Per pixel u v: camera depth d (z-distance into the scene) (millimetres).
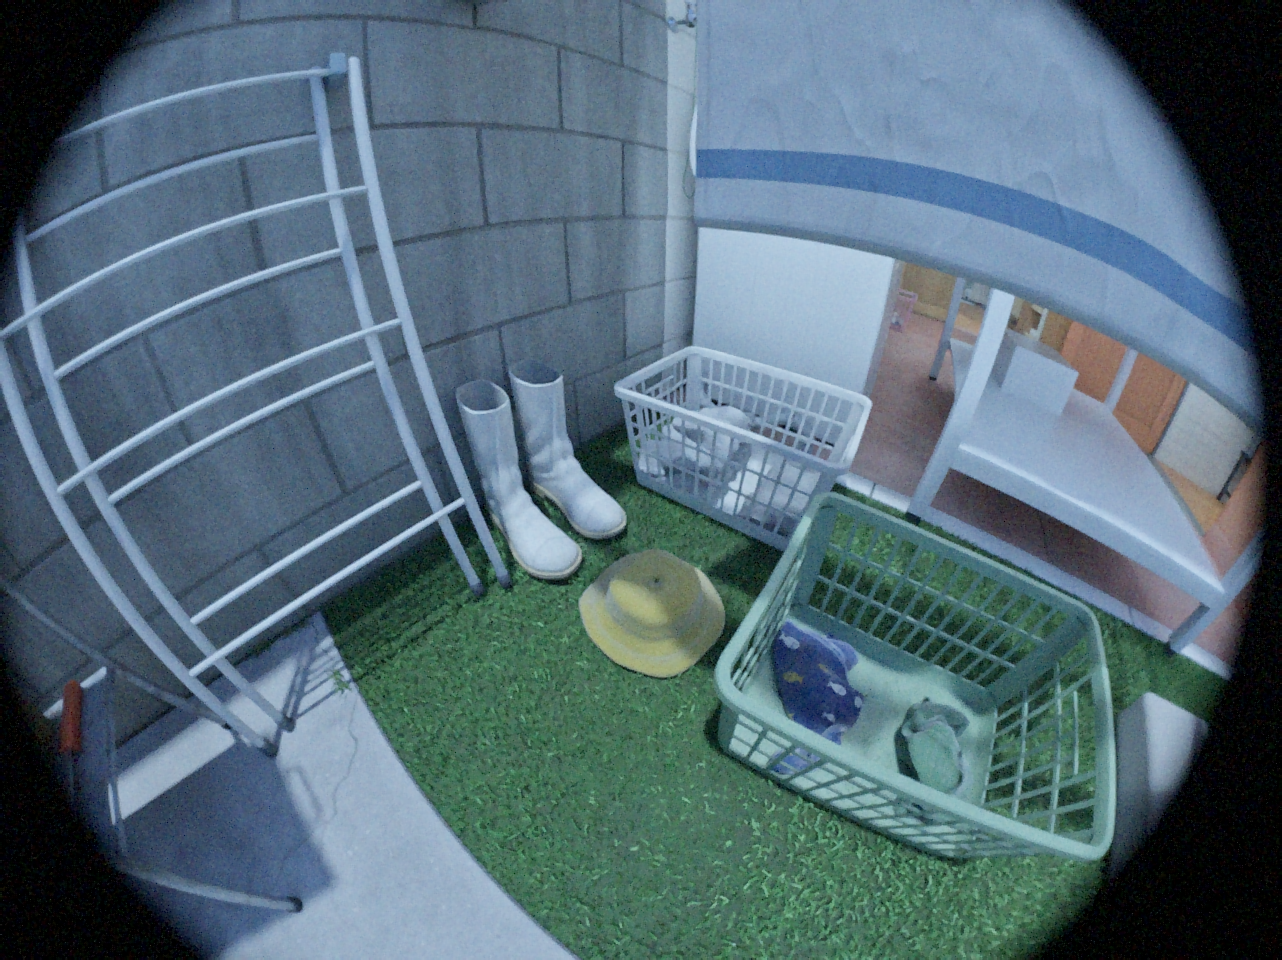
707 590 683
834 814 365
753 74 238
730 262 1000
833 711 455
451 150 513
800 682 494
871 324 824
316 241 428
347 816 343
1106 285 131
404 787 398
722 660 333
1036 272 173
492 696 531
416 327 621
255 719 424
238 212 319
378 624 635
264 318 414
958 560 417
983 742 365
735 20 211
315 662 540
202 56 157
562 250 791
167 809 230
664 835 373
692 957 234
